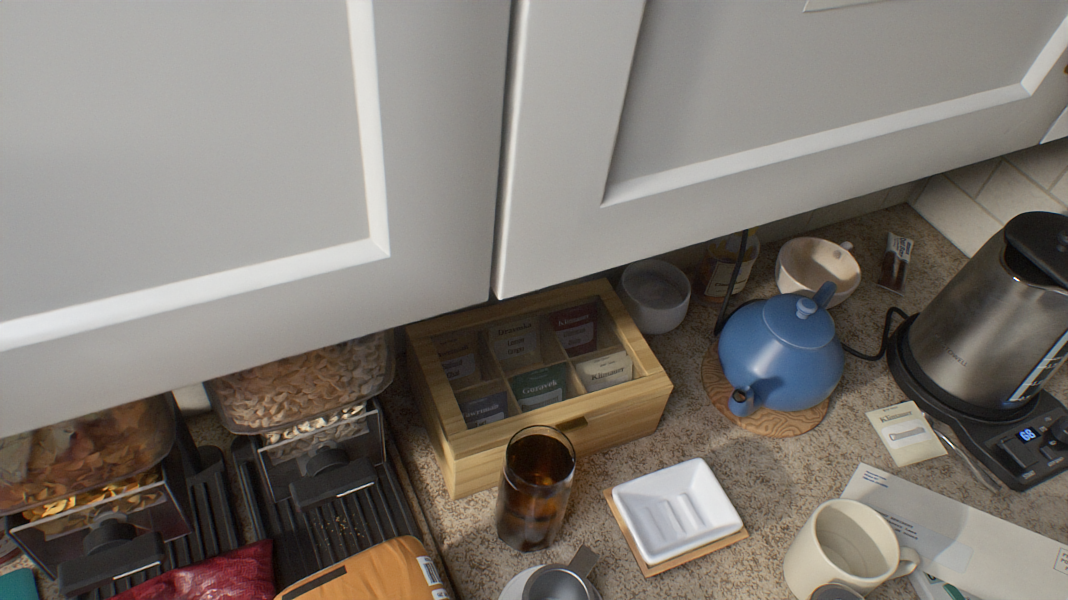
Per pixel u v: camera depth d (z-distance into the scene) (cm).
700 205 41.9
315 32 26.0
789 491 87.4
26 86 23.3
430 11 26.5
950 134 48.7
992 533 81.7
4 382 29.8
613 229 39.8
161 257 29.8
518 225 36.2
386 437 85.6
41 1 22.0
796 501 86.7
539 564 78.3
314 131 28.7
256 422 56.3
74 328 29.5
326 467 62.1
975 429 93.7
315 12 25.5
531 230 36.9
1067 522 89.3
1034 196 106.0
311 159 29.6
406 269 35.2
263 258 32.0
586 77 31.5
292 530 76.5
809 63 38.7
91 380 31.6
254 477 79.7
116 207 27.4
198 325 32.0
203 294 31.2
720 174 40.8
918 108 46.3
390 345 90.9
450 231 34.7
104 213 27.4
